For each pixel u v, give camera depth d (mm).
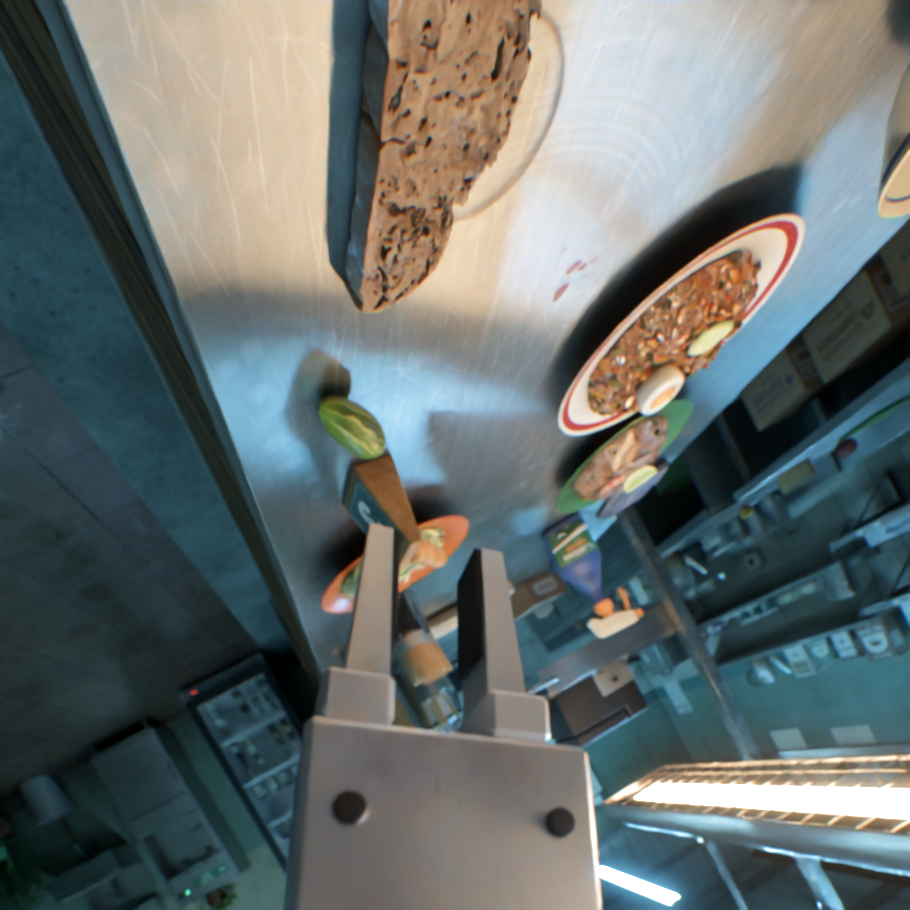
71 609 2201
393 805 105
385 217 254
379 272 282
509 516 833
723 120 329
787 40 300
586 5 231
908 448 2338
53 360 1238
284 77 201
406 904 100
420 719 1747
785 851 677
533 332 427
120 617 2465
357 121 227
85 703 3172
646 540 1167
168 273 244
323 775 102
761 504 2885
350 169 243
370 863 100
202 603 2763
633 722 4985
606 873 4501
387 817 104
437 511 665
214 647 3417
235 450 375
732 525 3140
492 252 330
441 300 345
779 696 3708
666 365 499
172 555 2220
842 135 401
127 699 3466
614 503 1048
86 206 657
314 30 193
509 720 131
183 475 1815
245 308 279
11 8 377
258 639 3706
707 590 3435
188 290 255
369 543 140
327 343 329
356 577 698
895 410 2283
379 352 359
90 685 2976
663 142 320
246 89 198
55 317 1156
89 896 4209
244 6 178
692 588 3338
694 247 434
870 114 395
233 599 2910
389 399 411
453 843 106
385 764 107
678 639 4020
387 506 476
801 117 361
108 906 4229
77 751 3908
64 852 4199
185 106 194
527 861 110
